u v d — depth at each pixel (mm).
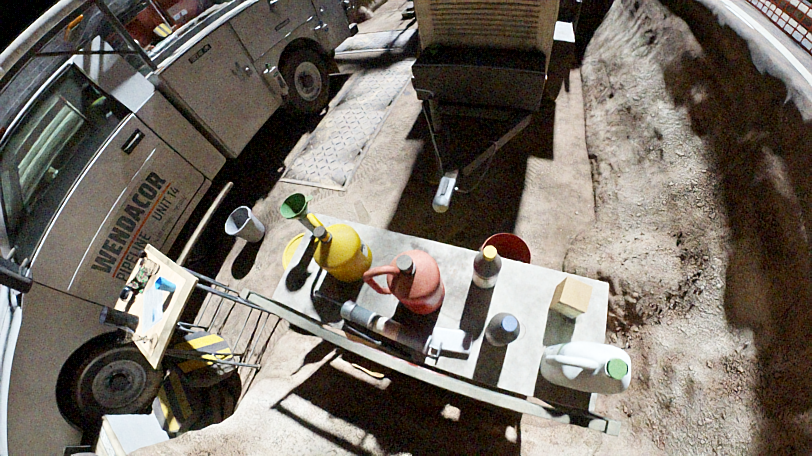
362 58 3516
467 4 1393
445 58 1593
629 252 1282
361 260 851
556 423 1200
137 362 1429
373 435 965
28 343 656
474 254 885
